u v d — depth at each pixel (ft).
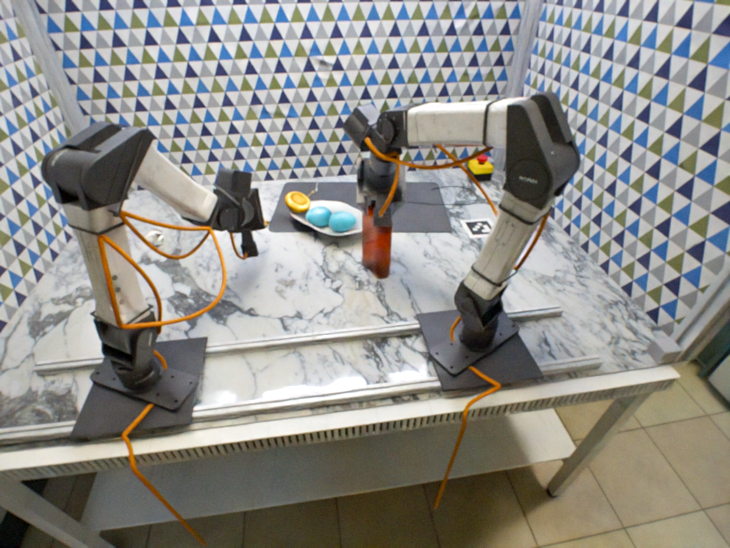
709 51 2.159
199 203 2.212
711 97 2.182
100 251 1.676
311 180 4.523
